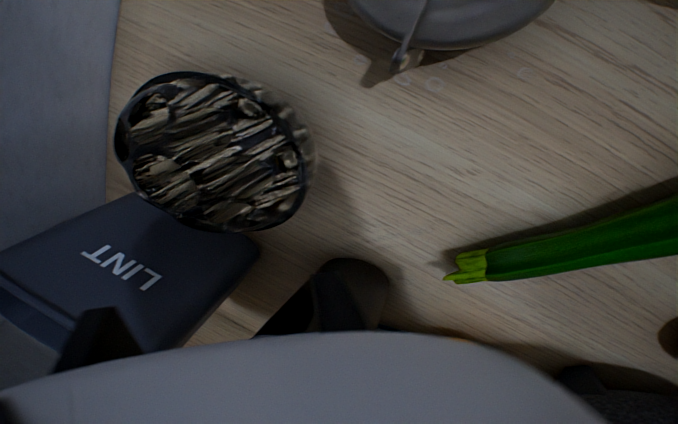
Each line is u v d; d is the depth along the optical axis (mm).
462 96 162
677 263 177
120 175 291
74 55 191
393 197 213
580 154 160
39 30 160
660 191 157
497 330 261
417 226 222
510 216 195
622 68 131
